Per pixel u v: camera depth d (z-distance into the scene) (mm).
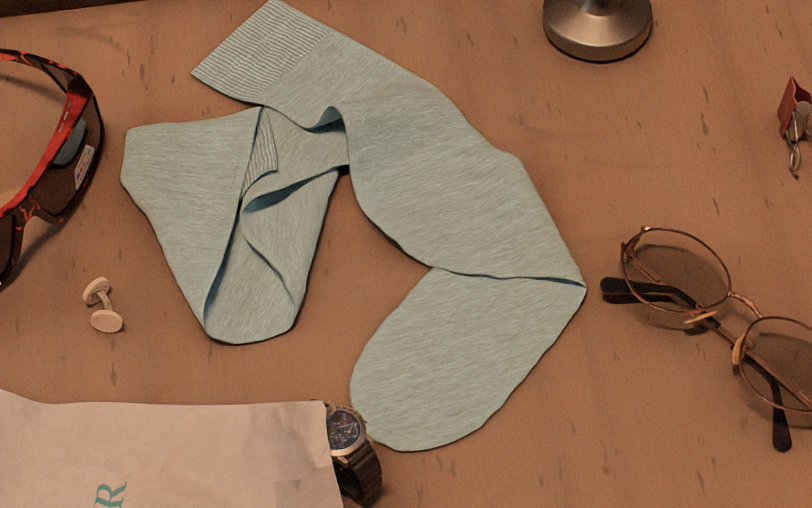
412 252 797
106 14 898
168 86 868
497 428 749
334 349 774
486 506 727
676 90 860
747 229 809
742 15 890
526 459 740
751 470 734
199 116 856
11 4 890
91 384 765
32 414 753
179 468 735
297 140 830
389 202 817
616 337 775
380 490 732
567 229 811
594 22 864
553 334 773
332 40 881
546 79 866
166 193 811
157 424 746
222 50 878
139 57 880
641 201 820
